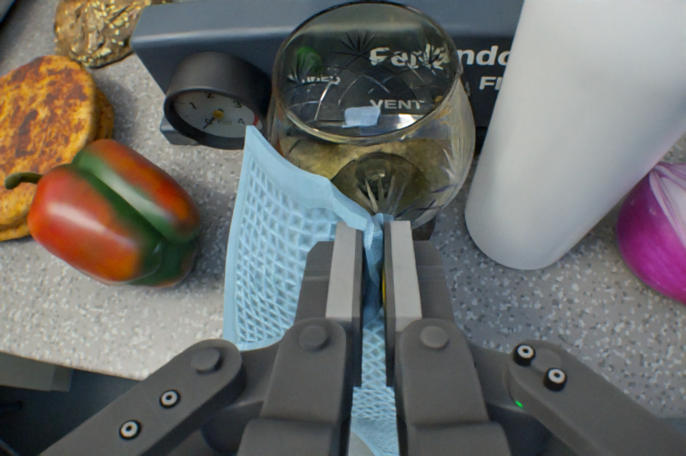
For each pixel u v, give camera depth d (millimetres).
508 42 187
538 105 126
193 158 287
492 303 229
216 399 69
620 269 228
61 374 1100
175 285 253
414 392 67
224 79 202
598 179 136
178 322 244
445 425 59
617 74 97
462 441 55
